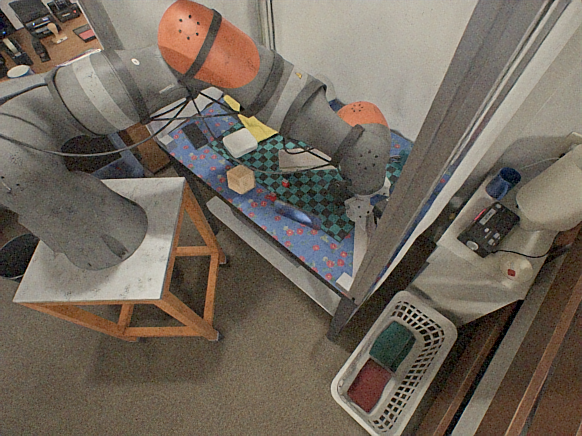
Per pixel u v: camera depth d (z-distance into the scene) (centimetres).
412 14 80.0
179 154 107.9
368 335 117.9
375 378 129.7
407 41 85.5
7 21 128.5
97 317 109.2
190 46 50.8
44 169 57.2
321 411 126.9
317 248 87.6
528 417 78.2
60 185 61.3
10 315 151.6
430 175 33.9
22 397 133.0
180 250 143.8
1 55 134.2
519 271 94.3
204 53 51.3
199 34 50.3
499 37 21.5
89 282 82.5
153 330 125.5
